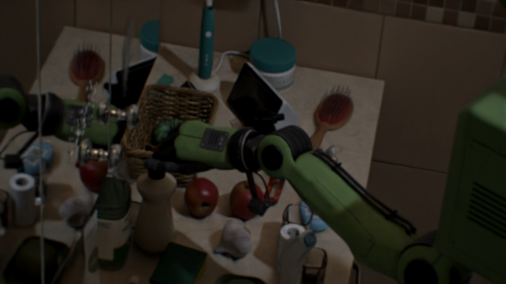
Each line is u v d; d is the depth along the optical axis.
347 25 2.797
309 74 2.840
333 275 2.358
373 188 2.997
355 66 2.844
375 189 2.998
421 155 2.929
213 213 2.464
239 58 2.867
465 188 1.664
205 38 2.705
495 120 1.601
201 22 2.696
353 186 2.039
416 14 2.755
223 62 2.851
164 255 2.314
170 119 2.655
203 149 2.133
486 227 1.666
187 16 2.856
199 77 2.761
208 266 2.352
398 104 2.873
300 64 2.866
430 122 2.882
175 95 2.638
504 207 1.635
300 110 2.736
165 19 2.869
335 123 2.691
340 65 2.850
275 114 2.550
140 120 2.598
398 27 2.778
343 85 2.818
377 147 2.939
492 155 1.617
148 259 2.355
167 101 2.711
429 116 2.875
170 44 2.890
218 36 2.867
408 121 2.891
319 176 2.042
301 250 2.152
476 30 2.752
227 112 2.712
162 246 2.352
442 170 2.940
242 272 2.347
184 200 2.487
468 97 2.834
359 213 2.017
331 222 2.034
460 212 1.684
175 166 2.157
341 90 2.803
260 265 2.364
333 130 2.689
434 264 1.940
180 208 2.469
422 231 3.034
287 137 2.060
